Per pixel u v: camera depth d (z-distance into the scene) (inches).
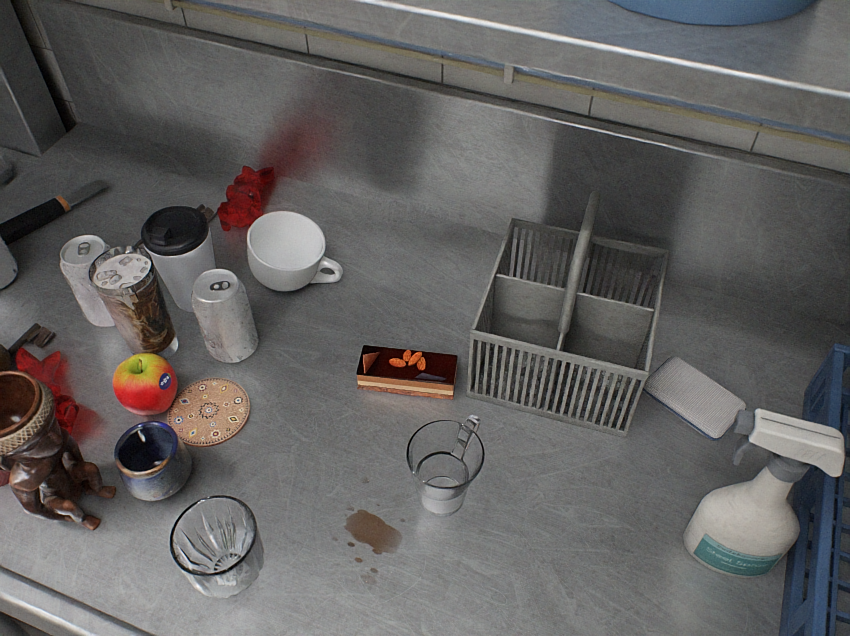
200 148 50.72
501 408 38.10
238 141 48.86
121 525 34.21
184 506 34.79
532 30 20.45
